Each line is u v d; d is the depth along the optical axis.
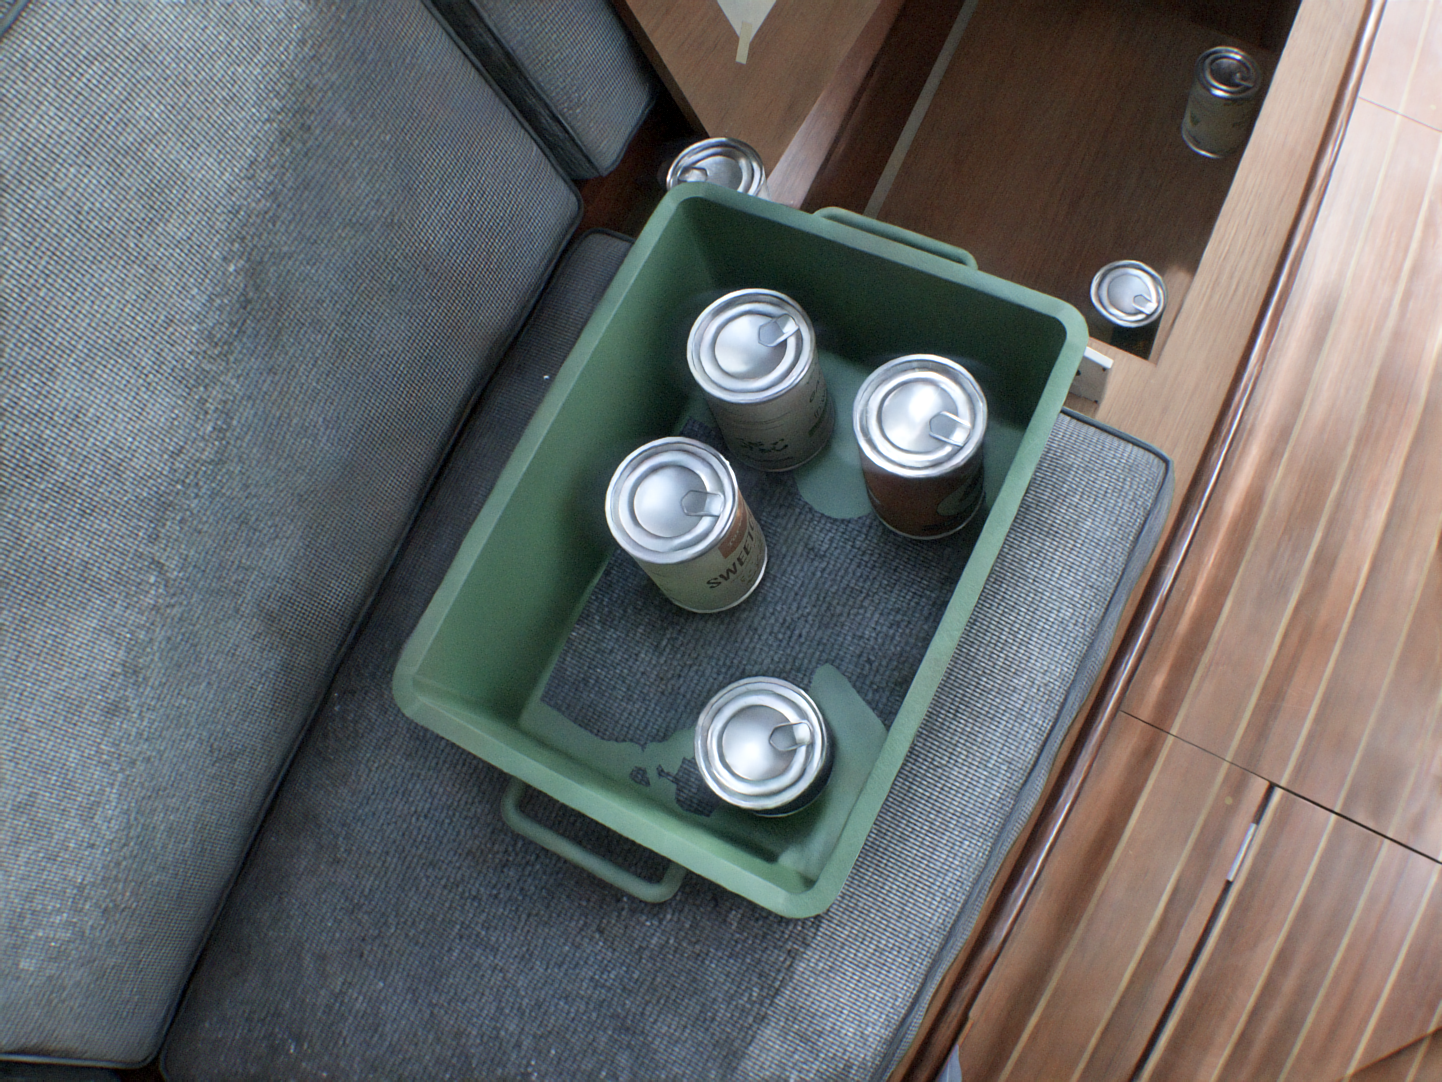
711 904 0.682
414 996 0.701
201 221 0.577
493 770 0.736
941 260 0.630
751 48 0.900
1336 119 0.900
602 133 0.840
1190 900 1.032
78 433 0.548
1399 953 0.975
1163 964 1.018
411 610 0.786
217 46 0.547
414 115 0.679
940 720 0.695
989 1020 1.031
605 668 0.741
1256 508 1.139
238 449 0.642
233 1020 0.714
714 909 0.681
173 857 0.680
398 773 0.747
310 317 0.665
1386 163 1.236
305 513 0.708
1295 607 1.100
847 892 0.674
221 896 0.736
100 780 0.620
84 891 0.624
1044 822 0.769
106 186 0.520
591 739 0.729
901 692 0.702
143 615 0.621
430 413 0.779
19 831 0.577
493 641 0.673
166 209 0.555
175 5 0.518
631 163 0.937
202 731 0.681
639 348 0.699
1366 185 1.231
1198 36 1.289
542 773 0.577
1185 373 0.864
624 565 0.761
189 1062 0.712
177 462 0.608
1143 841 1.058
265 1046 0.705
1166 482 0.728
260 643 0.704
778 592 0.738
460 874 0.717
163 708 0.650
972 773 0.686
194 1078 0.709
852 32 1.005
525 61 0.759
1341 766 1.043
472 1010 0.693
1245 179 0.909
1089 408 0.869
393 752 0.752
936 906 0.667
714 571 0.672
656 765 0.716
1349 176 1.239
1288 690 1.076
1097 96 1.284
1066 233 1.232
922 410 0.646
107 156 0.515
